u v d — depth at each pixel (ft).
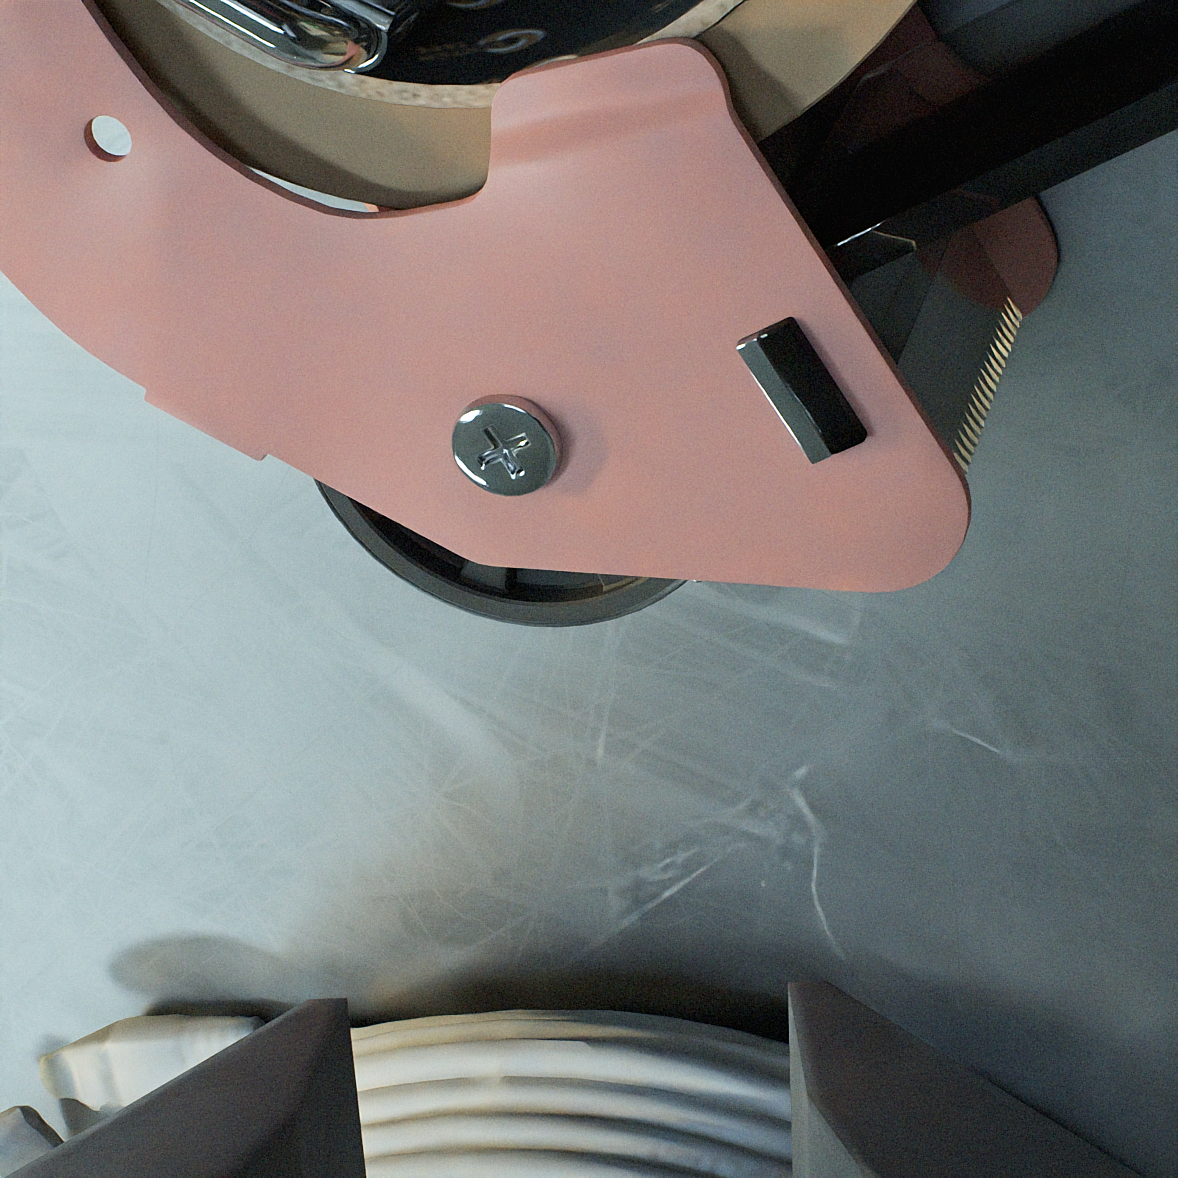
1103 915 1.135
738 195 0.797
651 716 1.147
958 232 0.965
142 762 1.239
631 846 1.185
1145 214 0.976
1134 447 1.023
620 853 1.189
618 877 1.196
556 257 0.822
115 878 1.280
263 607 1.175
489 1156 1.111
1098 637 1.069
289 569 1.161
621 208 0.808
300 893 1.253
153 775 1.241
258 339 0.863
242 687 1.201
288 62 0.798
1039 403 1.025
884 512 0.836
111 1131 0.316
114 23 0.839
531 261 0.824
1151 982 1.145
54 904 1.300
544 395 0.846
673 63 0.789
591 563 0.873
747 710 1.132
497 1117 1.126
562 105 0.804
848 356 0.813
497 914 1.226
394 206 0.847
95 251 0.862
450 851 1.215
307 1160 0.329
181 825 1.252
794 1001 0.361
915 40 0.956
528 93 0.805
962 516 0.830
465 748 1.183
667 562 0.865
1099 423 1.023
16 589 1.208
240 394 0.874
